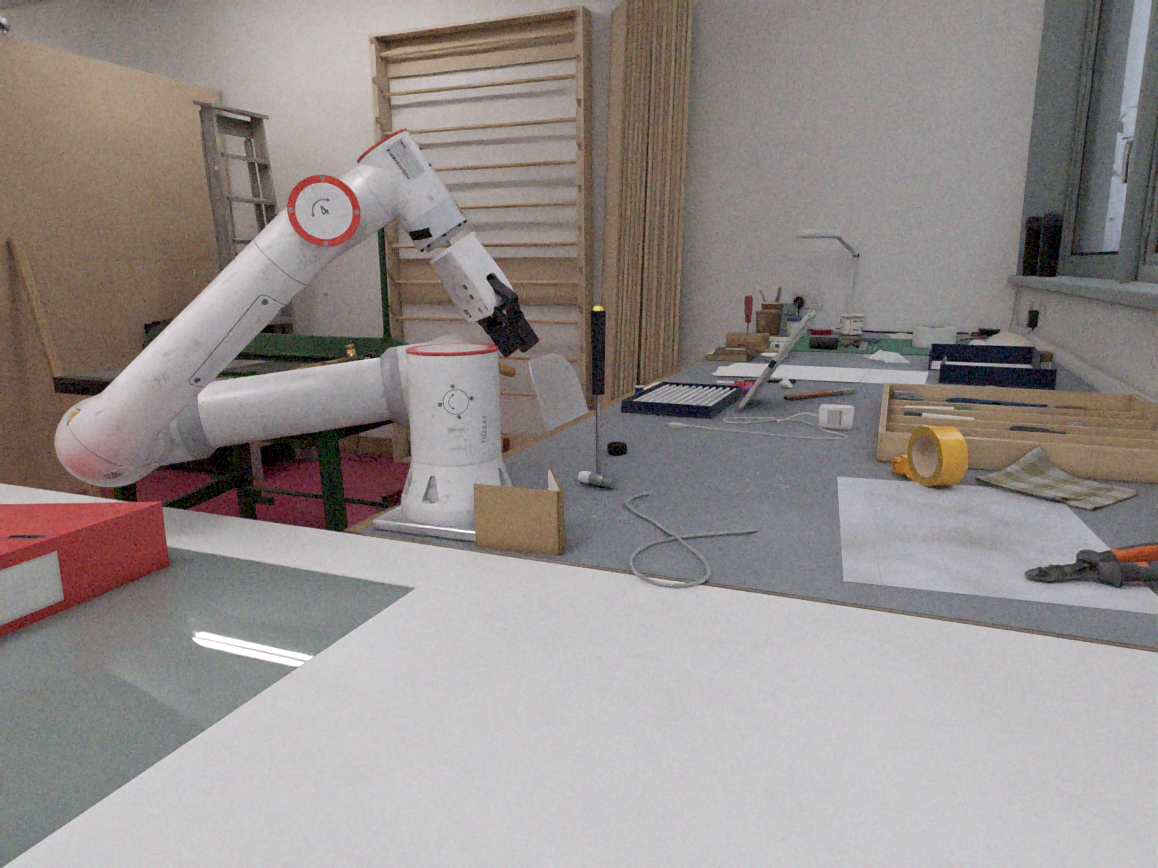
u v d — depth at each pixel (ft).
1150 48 6.974
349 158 15.184
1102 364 6.695
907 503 3.504
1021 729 1.815
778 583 2.643
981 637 2.258
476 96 13.965
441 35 13.927
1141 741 1.770
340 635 2.298
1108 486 3.717
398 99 14.551
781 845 1.458
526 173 13.889
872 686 2.000
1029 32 10.785
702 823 1.515
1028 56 10.840
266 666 2.125
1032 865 1.410
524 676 2.057
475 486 2.947
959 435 3.669
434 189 3.295
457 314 14.951
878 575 2.701
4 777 1.677
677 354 13.489
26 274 12.458
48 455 13.206
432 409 3.080
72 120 13.221
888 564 2.799
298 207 2.854
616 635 2.280
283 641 2.265
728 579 2.678
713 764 1.692
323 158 15.404
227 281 2.894
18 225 12.528
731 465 4.187
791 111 12.086
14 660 2.172
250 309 2.920
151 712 1.912
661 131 12.178
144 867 1.419
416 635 2.289
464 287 3.399
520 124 13.497
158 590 2.629
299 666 2.125
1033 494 3.563
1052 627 2.318
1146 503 3.493
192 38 16.022
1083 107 10.296
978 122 11.202
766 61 12.085
